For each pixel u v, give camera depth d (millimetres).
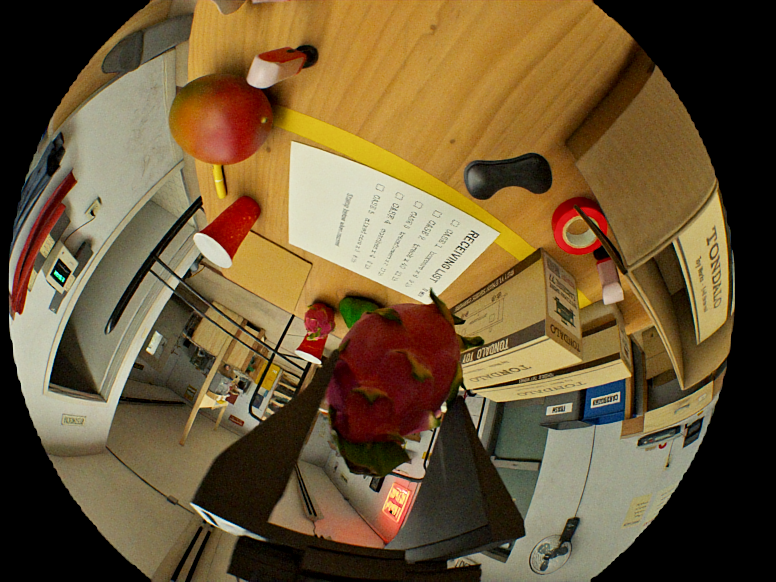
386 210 323
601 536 526
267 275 596
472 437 95
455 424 109
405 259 390
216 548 988
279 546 56
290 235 437
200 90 154
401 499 3100
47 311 531
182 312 5357
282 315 3411
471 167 231
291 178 325
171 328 5092
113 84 413
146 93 706
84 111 330
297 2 118
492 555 1328
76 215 652
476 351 318
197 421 5204
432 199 285
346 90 203
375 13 125
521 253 297
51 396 485
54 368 1022
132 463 1441
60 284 594
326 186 320
